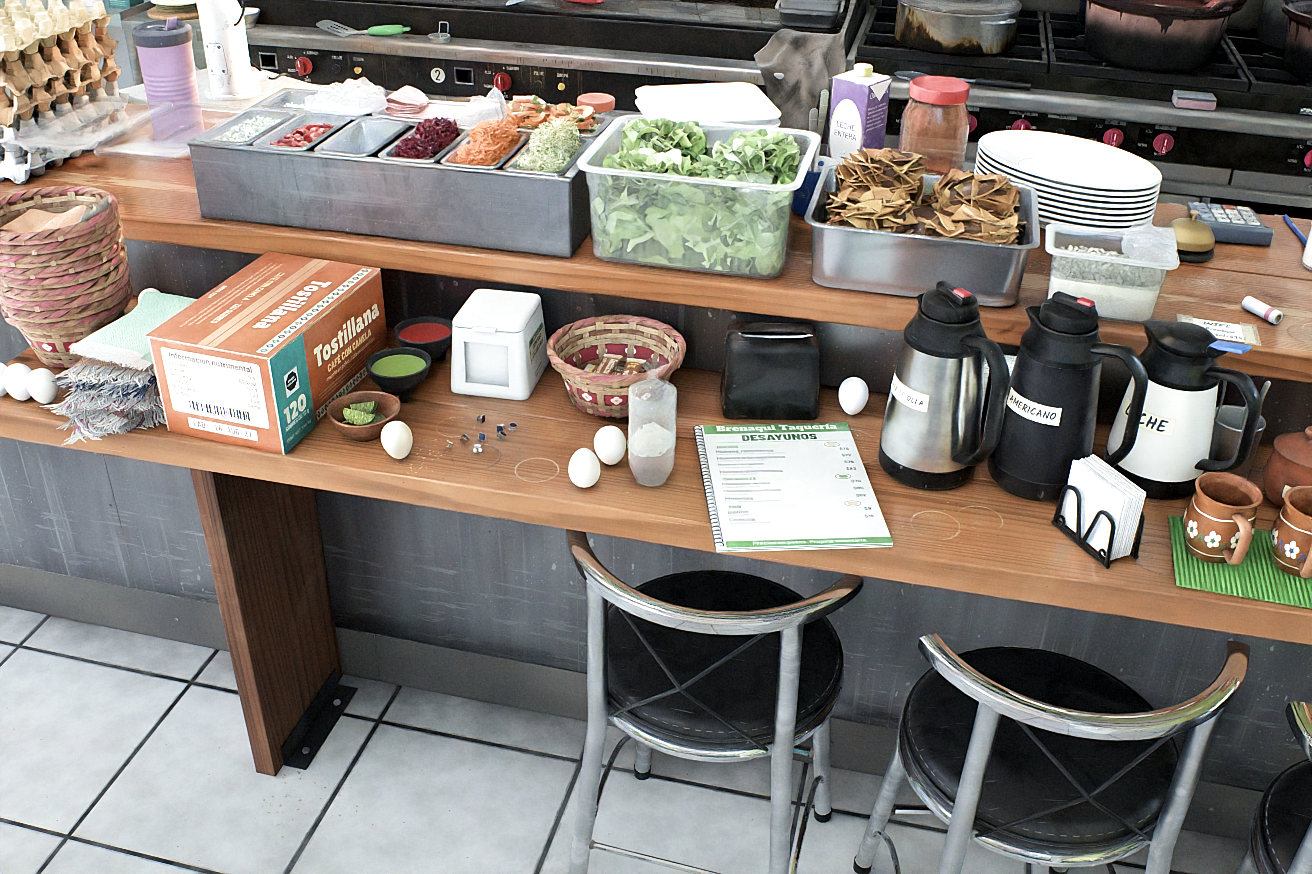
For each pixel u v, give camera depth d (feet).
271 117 6.711
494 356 5.935
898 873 5.853
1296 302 5.848
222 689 7.913
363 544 7.428
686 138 6.107
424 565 7.398
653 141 6.131
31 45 6.748
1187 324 5.213
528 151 6.220
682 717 5.438
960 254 5.607
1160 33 9.471
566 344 6.070
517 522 7.060
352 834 6.946
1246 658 4.776
